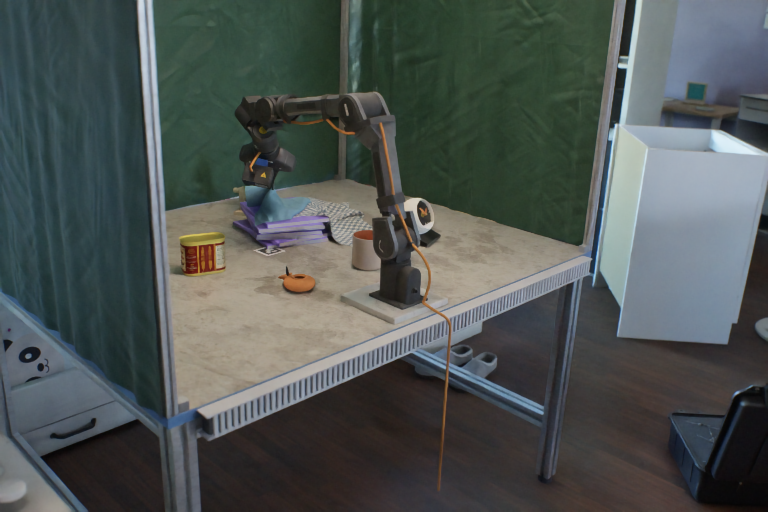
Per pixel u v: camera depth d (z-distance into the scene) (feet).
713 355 9.986
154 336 3.539
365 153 8.275
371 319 4.910
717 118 14.802
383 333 4.721
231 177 7.557
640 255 9.986
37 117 3.969
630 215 10.367
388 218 4.876
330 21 7.902
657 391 8.998
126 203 3.402
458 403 8.566
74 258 4.015
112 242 3.639
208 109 7.139
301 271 5.701
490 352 9.832
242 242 6.299
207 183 7.358
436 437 7.887
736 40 15.530
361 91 8.092
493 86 6.854
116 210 3.541
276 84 7.628
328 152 8.378
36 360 7.030
